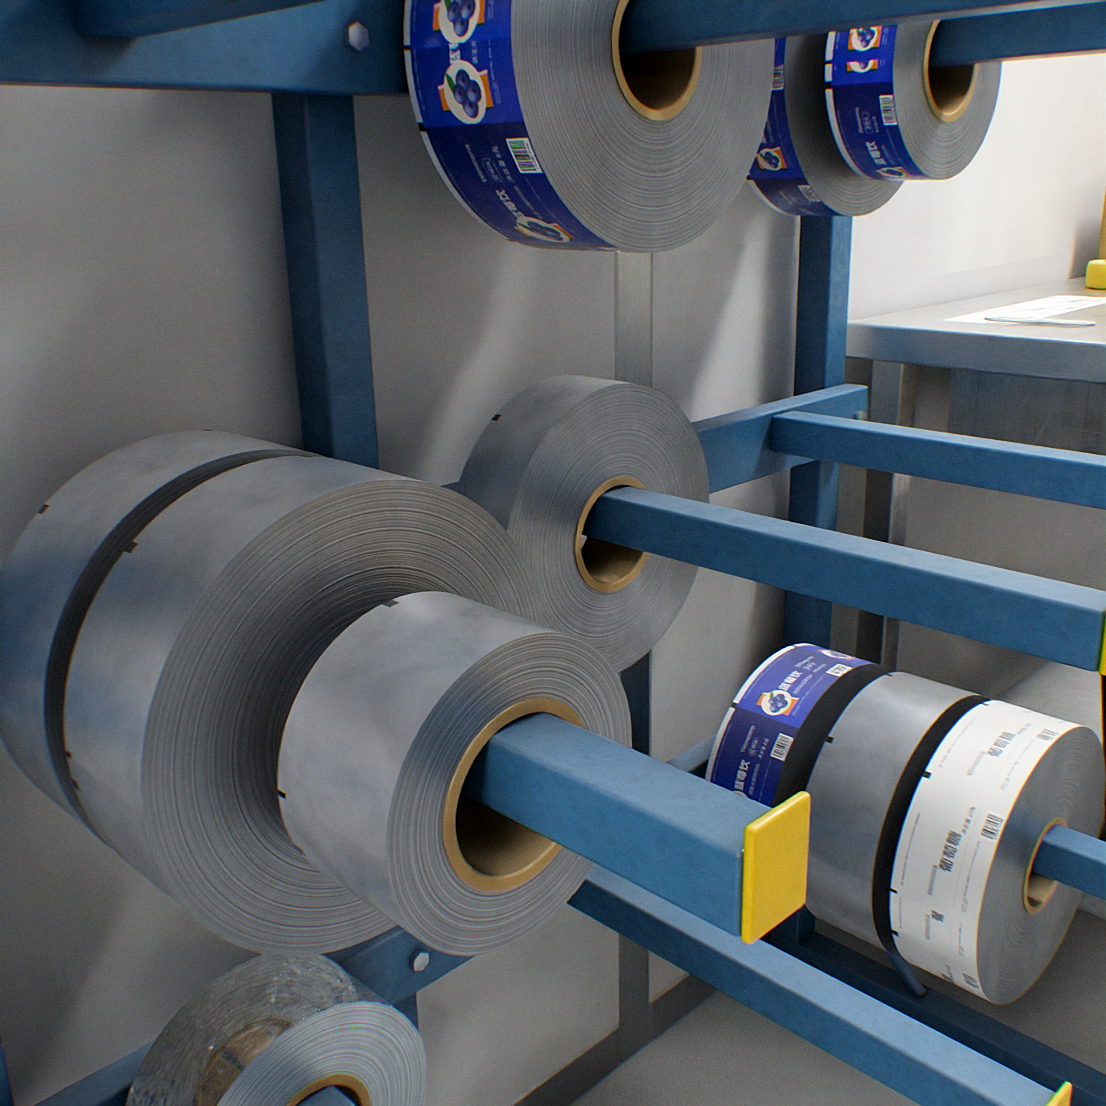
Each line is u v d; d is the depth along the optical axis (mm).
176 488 614
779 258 1242
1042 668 1874
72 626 590
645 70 825
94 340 748
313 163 769
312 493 558
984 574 690
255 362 832
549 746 497
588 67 730
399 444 937
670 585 963
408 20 744
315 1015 758
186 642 519
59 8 613
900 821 1059
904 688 1121
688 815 442
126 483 625
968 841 984
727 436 1097
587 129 740
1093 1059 1335
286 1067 750
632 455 896
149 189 753
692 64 797
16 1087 816
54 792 624
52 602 593
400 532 592
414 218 903
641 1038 1360
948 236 1483
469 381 975
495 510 828
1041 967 1115
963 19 923
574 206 746
